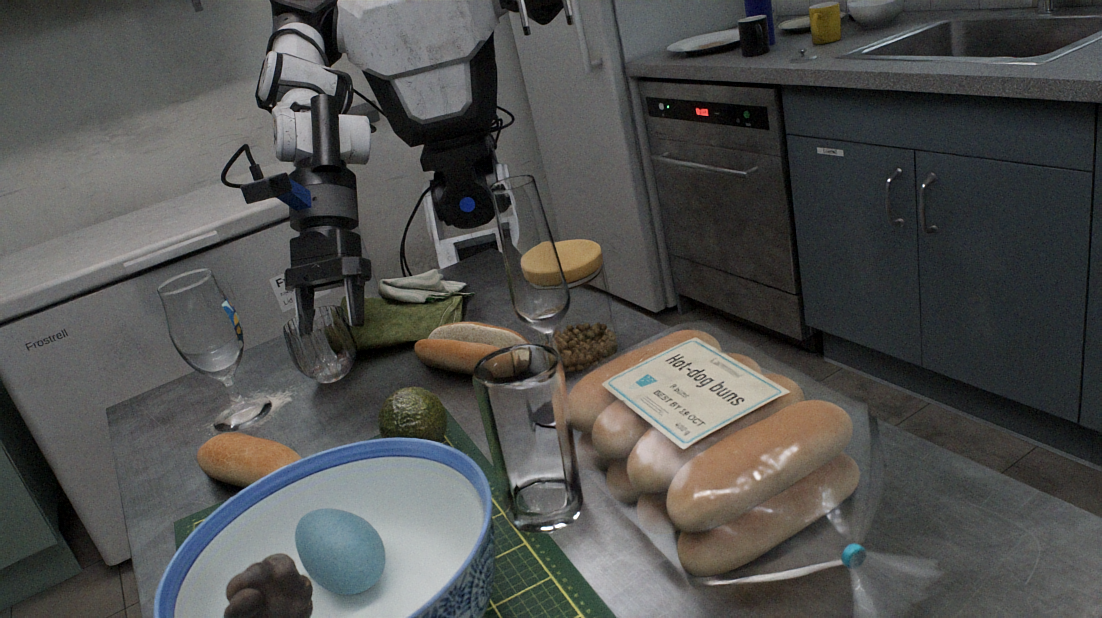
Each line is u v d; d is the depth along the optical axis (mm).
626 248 2969
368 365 1076
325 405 1002
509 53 3179
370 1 1423
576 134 2952
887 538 609
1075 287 1667
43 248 2411
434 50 1455
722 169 2366
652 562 643
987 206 1770
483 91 1522
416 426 791
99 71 2521
